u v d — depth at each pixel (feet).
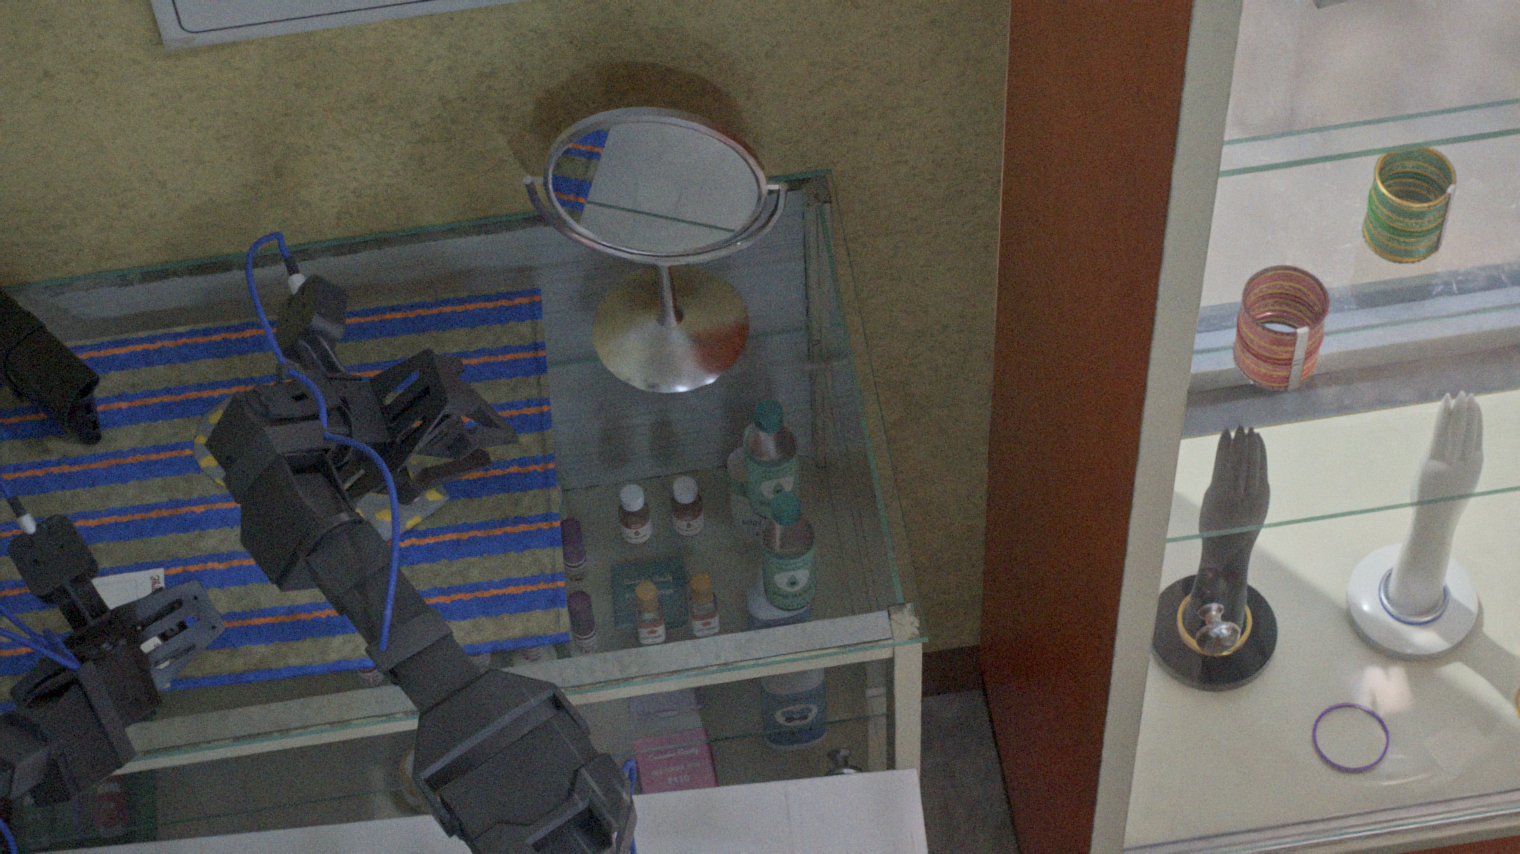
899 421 9.403
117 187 7.928
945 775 10.743
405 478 6.629
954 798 10.692
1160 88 6.069
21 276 8.173
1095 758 8.283
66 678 6.422
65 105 7.637
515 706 5.867
